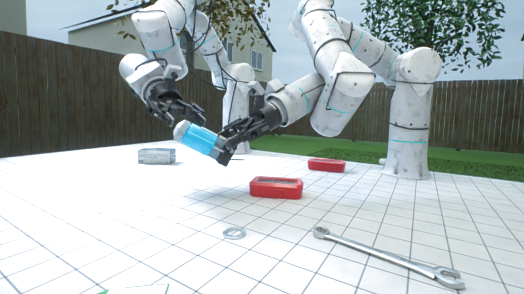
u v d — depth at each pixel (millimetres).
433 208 574
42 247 374
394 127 861
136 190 640
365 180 799
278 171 887
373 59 881
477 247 409
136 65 748
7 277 306
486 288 312
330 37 668
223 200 592
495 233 459
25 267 327
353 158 4946
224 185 708
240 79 1159
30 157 989
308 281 317
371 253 376
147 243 394
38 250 366
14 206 518
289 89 681
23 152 3352
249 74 1197
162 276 318
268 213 525
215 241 407
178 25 810
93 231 426
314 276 327
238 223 475
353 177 832
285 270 338
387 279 324
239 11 7528
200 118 682
